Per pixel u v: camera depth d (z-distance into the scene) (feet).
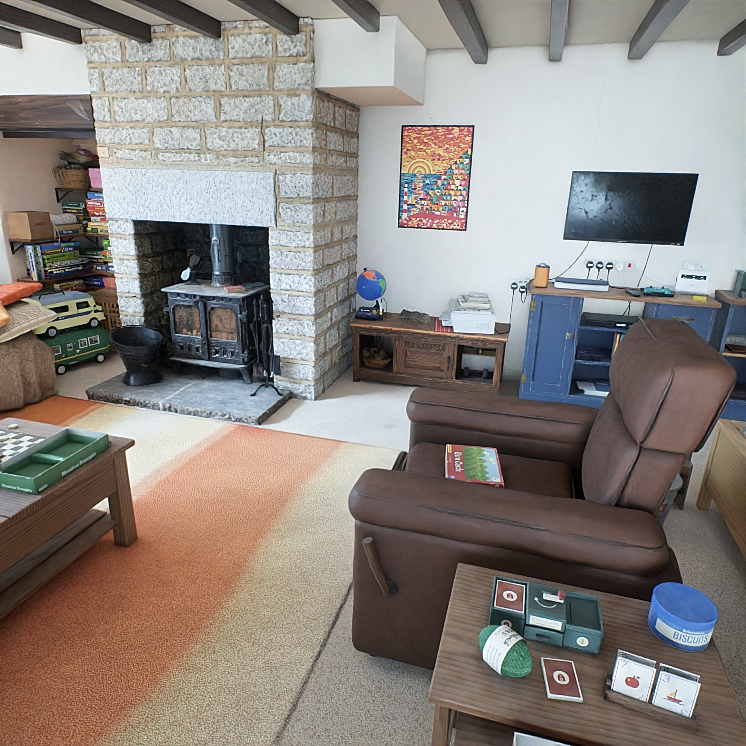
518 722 3.237
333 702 5.199
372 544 4.823
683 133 11.072
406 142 12.558
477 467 5.932
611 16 9.214
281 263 11.313
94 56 11.028
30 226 13.051
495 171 12.280
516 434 6.760
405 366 12.909
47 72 11.488
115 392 11.825
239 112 10.569
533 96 11.609
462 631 3.855
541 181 12.082
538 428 6.664
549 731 3.193
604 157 11.596
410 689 5.352
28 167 13.572
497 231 12.672
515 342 13.369
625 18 9.304
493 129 12.023
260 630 5.965
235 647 5.740
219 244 12.351
